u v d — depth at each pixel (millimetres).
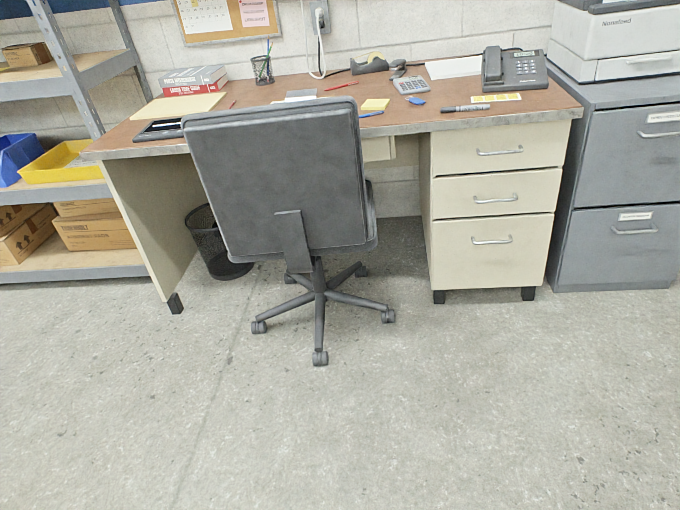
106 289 2084
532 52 1457
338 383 1484
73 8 1849
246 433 1372
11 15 1884
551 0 1710
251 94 1723
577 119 1402
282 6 1785
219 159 1101
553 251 1683
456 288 1658
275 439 1343
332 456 1278
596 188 1433
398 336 1624
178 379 1582
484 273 1586
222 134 1059
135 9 1833
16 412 1552
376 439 1304
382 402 1404
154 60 1943
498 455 1224
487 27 1776
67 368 1694
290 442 1329
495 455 1225
